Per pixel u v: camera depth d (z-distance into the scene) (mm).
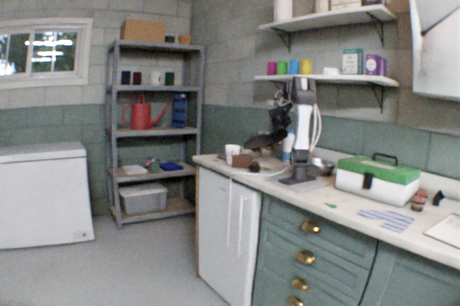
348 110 1545
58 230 2064
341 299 950
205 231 1784
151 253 2246
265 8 2037
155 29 2506
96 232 2486
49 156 1945
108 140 2799
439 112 1080
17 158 1759
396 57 1241
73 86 2490
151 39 2509
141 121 2671
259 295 1384
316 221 1070
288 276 1211
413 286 707
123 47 2676
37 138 2363
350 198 1082
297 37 1806
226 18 2475
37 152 1909
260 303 1382
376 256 858
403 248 712
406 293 726
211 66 2744
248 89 2297
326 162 1531
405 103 1237
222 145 2673
